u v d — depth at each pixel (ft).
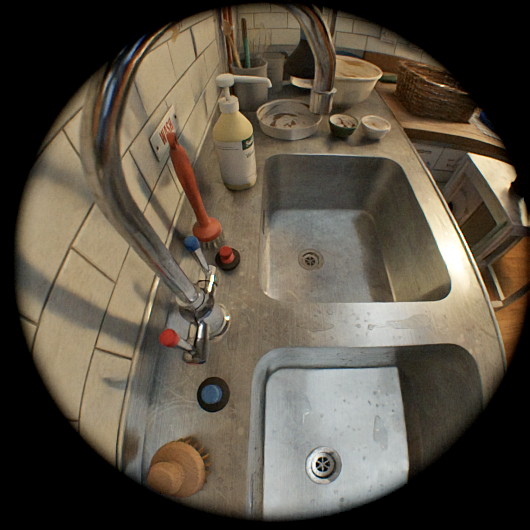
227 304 1.287
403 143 2.142
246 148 1.487
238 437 0.953
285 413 1.571
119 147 0.382
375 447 1.430
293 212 2.575
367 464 1.374
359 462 1.385
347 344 1.166
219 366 1.116
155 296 1.119
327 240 2.366
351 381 1.675
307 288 2.084
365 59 3.198
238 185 1.726
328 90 0.767
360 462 1.384
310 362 1.522
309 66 0.962
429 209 1.665
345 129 2.005
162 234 1.225
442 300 1.282
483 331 1.169
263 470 1.374
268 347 1.163
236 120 1.368
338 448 1.441
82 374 0.646
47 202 0.526
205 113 1.868
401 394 1.610
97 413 0.685
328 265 2.209
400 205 1.970
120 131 0.367
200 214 1.288
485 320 1.202
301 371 1.722
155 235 0.576
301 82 2.878
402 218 1.937
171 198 1.322
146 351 1.021
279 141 2.128
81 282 0.669
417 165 1.954
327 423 1.530
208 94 1.915
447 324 1.203
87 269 0.696
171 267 0.678
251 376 1.092
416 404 1.555
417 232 1.723
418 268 1.698
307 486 1.317
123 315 0.890
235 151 1.476
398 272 1.979
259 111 2.236
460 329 1.184
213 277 1.130
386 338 1.176
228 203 1.701
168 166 1.270
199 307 0.920
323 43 0.599
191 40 1.391
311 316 1.246
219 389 1.023
